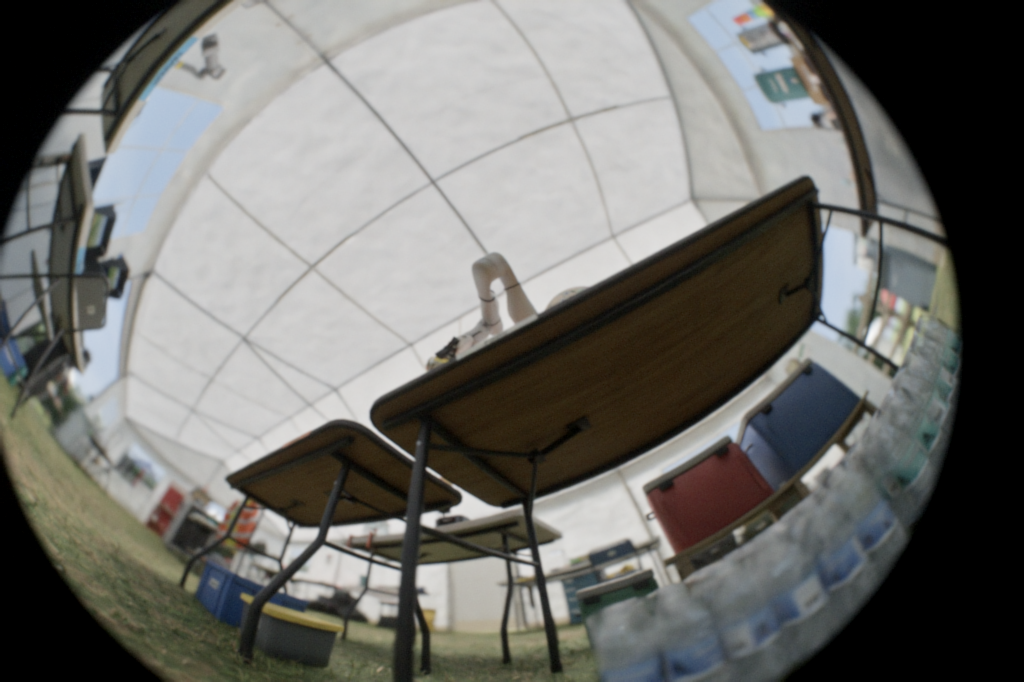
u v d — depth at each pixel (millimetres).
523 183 2215
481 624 2015
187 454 4104
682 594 122
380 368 3642
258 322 2527
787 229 392
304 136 1393
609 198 2454
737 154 1314
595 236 2848
